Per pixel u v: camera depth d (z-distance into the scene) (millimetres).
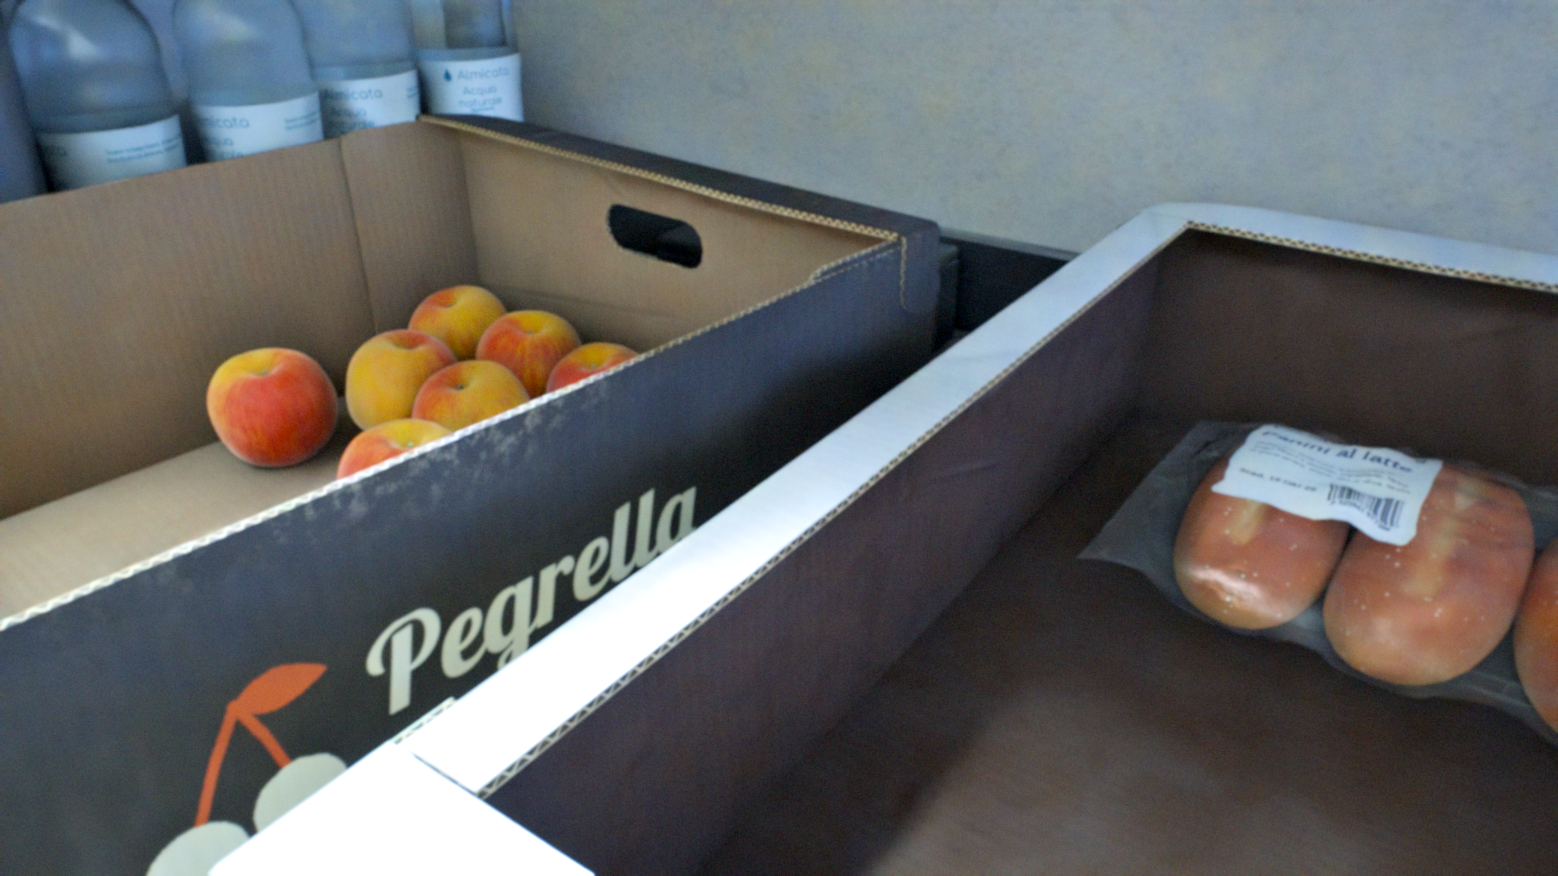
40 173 641
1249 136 710
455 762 269
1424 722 483
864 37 836
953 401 436
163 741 316
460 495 367
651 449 431
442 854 246
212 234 674
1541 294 586
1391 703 493
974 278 850
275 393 654
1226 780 454
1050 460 631
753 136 930
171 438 693
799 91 887
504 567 392
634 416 417
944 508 524
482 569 384
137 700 306
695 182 597
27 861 299
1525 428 615
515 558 395
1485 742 472
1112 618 547
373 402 676
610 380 401
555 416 387
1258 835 429
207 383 699
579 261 729
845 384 516
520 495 387
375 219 744
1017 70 779
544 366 701
